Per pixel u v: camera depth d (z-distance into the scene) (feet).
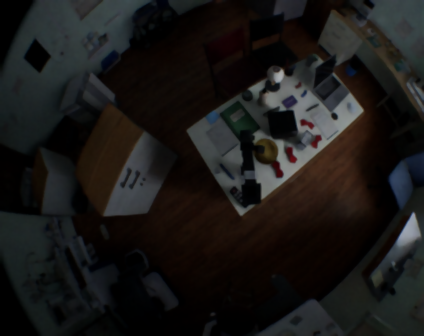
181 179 5.955
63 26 2.044
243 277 5.460
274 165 3.699
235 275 5.456
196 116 6.422
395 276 3.212
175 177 5.951
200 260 5.473
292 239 5.823
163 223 5.611
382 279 3.177
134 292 3.472
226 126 3.831
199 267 5.418
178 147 6.157
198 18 7.584
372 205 6.233
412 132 6.620
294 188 6.161
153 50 7.000
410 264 3.070
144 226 5.515
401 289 2.774
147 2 5.053
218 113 3.878
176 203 5.786
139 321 3.185
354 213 6.126
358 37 5.559
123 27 5.281
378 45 4.890
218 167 3.656
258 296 5.339
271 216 5.933
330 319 2.891
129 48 6.671
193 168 6.057
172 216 5.689
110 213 3.443
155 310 3.603
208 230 5.701
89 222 5.211
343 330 3.089
